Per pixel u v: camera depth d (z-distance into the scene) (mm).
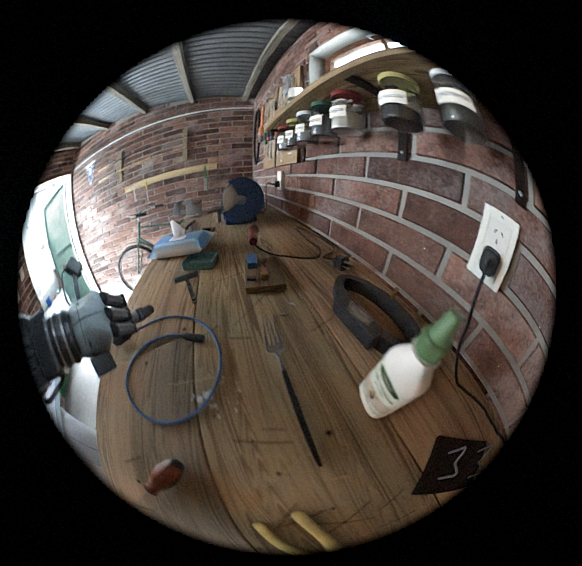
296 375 195
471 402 101
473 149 67
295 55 225
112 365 98
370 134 260
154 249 422
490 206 85
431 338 87
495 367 93
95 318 86
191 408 143
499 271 96
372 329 220
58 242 662
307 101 223
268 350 221
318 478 87
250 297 316
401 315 249
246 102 1012
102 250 1262
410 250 283
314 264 430
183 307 284
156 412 124
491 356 109
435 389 149
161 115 730
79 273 89
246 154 1444
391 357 124
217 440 118
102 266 1357
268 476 89
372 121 232
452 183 147
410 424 120
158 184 1252
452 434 78
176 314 267
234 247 510
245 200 610
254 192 593
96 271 1323
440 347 79
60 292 1347
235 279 364
